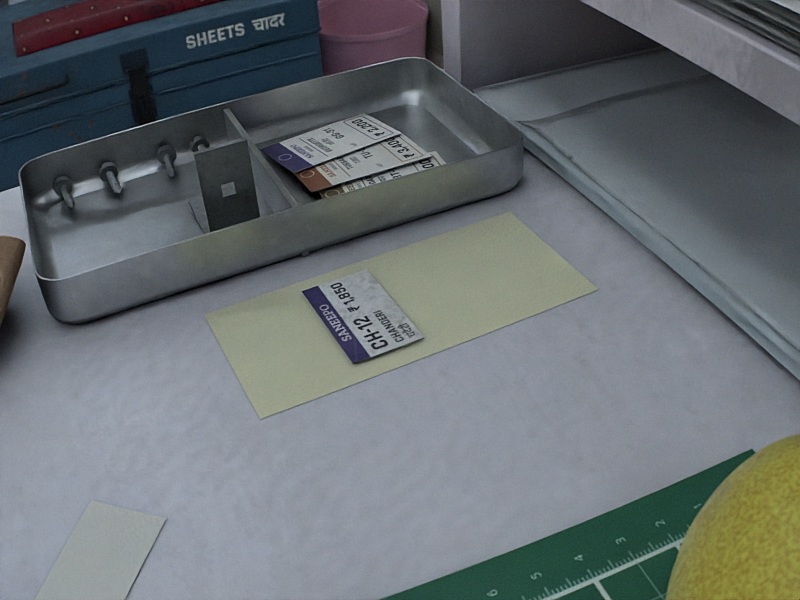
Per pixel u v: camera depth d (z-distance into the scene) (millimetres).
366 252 352
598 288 326
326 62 1693
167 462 271
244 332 318
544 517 247
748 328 299
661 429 270
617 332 307
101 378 303
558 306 320
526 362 298
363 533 247
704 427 269
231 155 329
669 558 229
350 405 287
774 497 163
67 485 265
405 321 315
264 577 236
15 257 319
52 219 385
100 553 243
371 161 396
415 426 278
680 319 310
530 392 287
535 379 291
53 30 1400
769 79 253
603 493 252
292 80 1524
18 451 277
